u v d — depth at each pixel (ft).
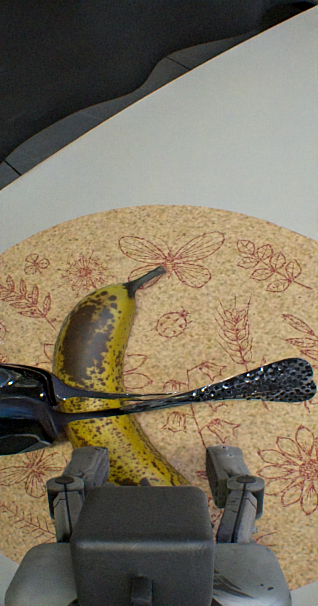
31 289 1.063
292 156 1.049
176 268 1.002
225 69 1.158
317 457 0.845
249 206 1.038
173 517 0.272
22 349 1.029
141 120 1.164
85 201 1.131
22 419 0.852
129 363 0.970
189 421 0.914
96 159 1.159
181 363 0.948
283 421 0.876
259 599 0.268
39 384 0.854
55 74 1.059
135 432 0.846
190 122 1.131
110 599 0.247
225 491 0.535
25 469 0.956
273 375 0.827
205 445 0.895
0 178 4.473
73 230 1.080
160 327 0.976
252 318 0.941
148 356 0.965
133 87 1.184
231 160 1.078
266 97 1.107
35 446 0.846
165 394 0.828
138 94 4.408
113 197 1.117
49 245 1.083
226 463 0.575
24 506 0.935
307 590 0.802
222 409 0.907
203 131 1.116
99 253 1.050
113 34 0.987
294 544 0.808
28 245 1.096
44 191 1.166
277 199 1.029
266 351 0.918
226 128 1.105
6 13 0.833
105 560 0.244
